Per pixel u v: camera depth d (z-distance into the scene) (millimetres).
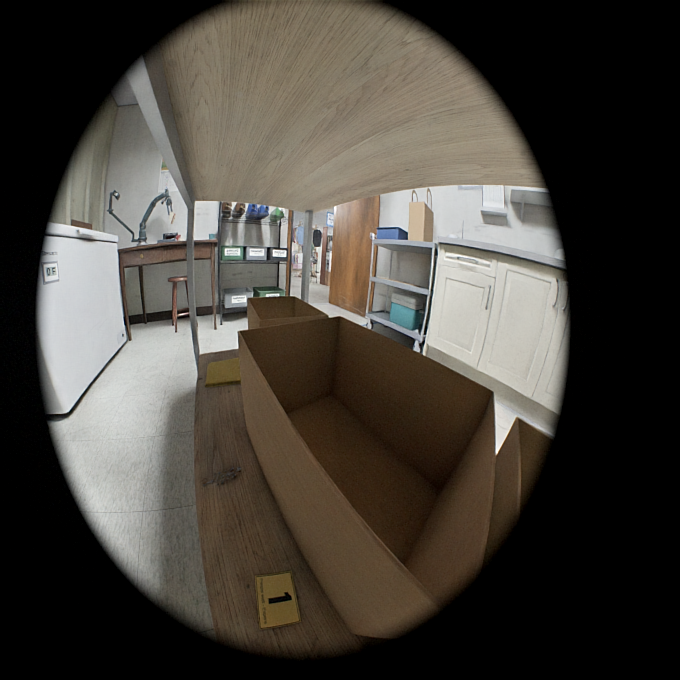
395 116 189
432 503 232
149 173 1224
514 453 91
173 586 145
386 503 263
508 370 615
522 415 502
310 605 119
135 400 630
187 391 815
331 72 139
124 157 963
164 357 1061
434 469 273
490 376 767
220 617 84
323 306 2893
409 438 341
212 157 349
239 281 2199
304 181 543
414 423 332
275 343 433
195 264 1847
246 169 447
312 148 345
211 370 653
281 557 186
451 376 257
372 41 82
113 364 808
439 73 82
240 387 610
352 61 115
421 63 83
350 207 2408
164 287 1692
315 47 103
